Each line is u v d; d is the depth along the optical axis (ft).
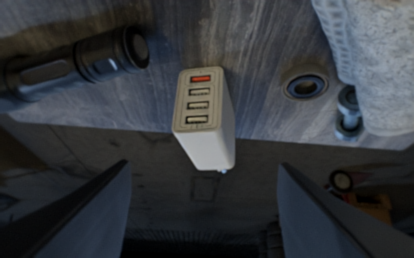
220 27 0.485
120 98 0.683
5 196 11.326
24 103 0.545
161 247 25.073
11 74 0.508
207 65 0.570
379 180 8.101
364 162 7.022
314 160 7.027
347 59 0.459
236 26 0.481
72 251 0.183
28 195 11.138
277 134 0.811
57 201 0.201
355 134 0.664
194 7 0.451
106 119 0.774
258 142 6.281
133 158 7.364
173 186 9.310
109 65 0.461
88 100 0.696
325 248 0.197
